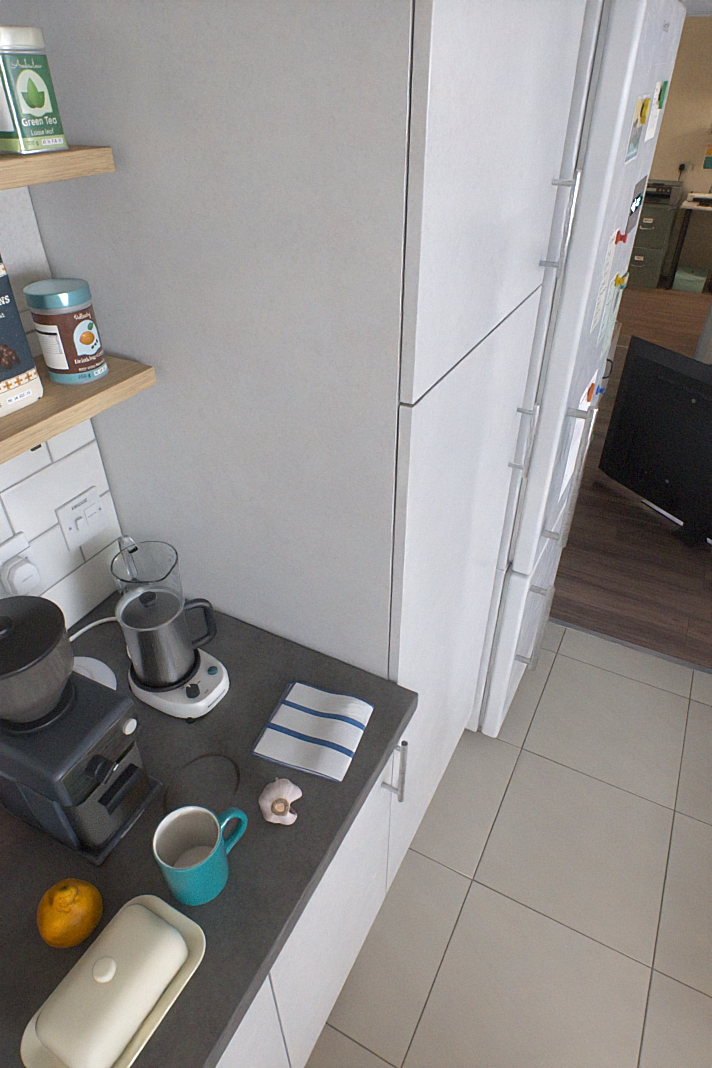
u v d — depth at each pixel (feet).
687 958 4.948
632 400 9.709
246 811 2.820
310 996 3.640
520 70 2.505
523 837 5.756
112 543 3.868
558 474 4.945
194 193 2.417
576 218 3.636
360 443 2.679
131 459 3.484
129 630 3.020
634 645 7.660
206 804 2.847
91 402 2.674
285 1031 3.365
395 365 2.403
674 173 19.772
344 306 2.373
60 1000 2.067
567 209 3.645
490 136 2.412
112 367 2.928
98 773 2.355
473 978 4.852
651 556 9.063
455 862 5.577
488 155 2.449
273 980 2.922
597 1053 4.464
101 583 3.869
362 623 3.294
